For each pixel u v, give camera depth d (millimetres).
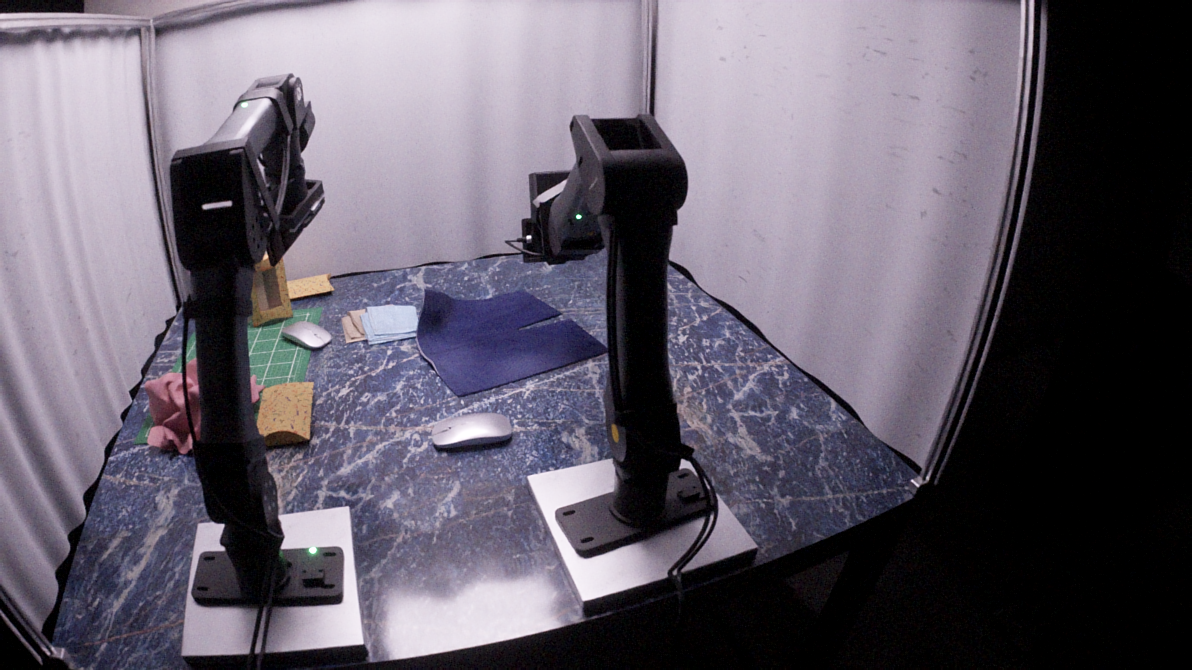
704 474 640
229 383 516
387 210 1352
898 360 791
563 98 1383
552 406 930
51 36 554
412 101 1269
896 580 1573
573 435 866
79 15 592
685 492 705
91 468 677
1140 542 1443
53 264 635
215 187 535
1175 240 3476
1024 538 1630
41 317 586
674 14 1248
